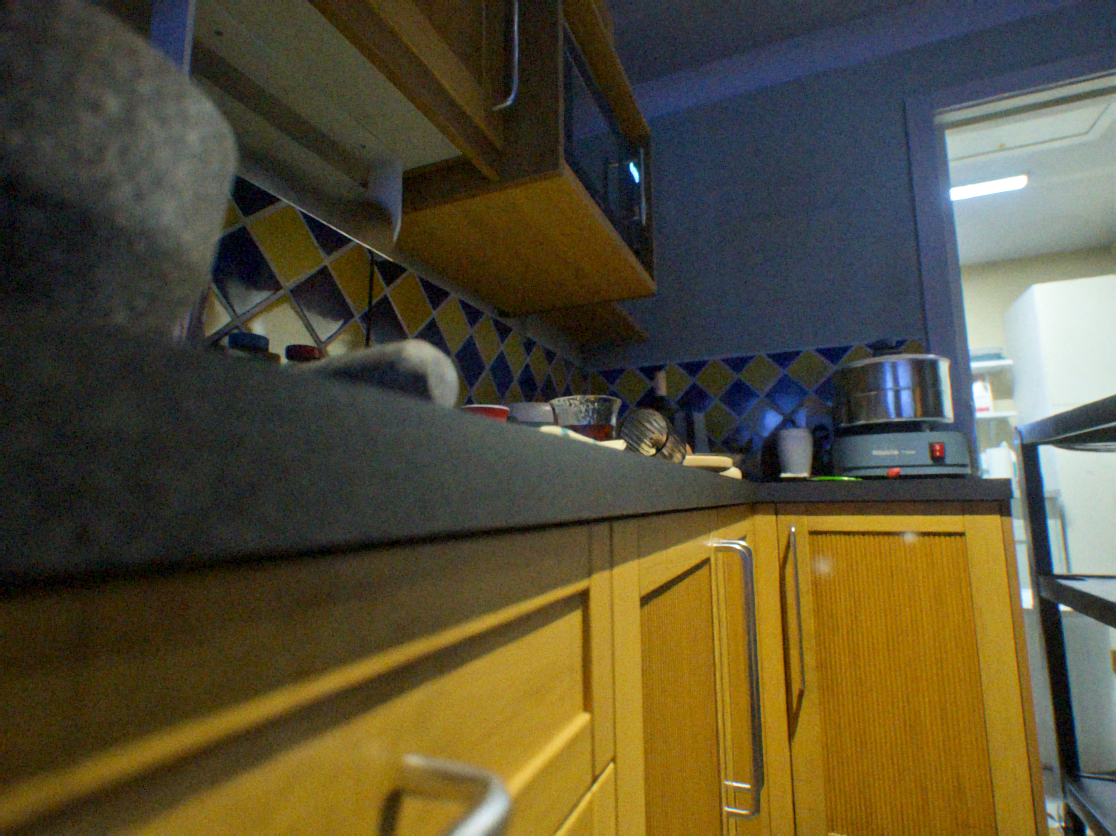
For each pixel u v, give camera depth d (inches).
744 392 72.50
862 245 69.64
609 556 13.66
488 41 32.54
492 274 46.77
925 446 46.90
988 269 143.11
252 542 4.47
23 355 3.23
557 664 11.04
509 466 8.40
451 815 7.67
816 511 46.07
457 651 8.03
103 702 3.89
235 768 4.92
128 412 3.71
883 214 69.17
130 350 3.75
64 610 3.72
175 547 3.93
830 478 47.35
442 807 7.50
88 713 3.81
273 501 4.67
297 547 6.39
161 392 3.91
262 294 32.19
